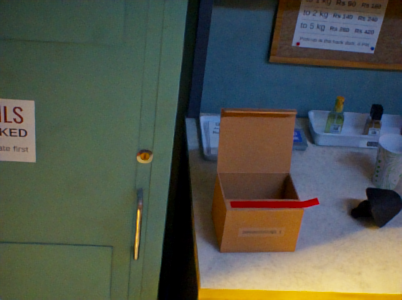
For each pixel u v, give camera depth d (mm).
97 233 1569
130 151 1460
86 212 1536
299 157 1847
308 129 1952
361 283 1516
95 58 1344
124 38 1326
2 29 1299
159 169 1488
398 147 1775
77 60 1344
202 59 1845
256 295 1483
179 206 2066
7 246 1570
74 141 1439
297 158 1843
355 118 1965
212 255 1537
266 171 1599
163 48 1341
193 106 1917
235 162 1582
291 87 1958
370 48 1894
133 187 1508
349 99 1989
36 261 1598
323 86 1962
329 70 1937
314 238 1612
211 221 1622
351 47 1891
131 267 1628
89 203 1524
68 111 1402
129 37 1325
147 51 1343
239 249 1547
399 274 1549
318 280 1511
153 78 1374
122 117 1416
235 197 1626
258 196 1632
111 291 1663
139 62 1354
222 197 1525
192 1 1809
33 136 1427
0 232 1552
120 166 1478
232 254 1546
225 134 1561
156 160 1475
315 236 1617
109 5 1287
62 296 1659
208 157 1787
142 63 1355
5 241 1566
